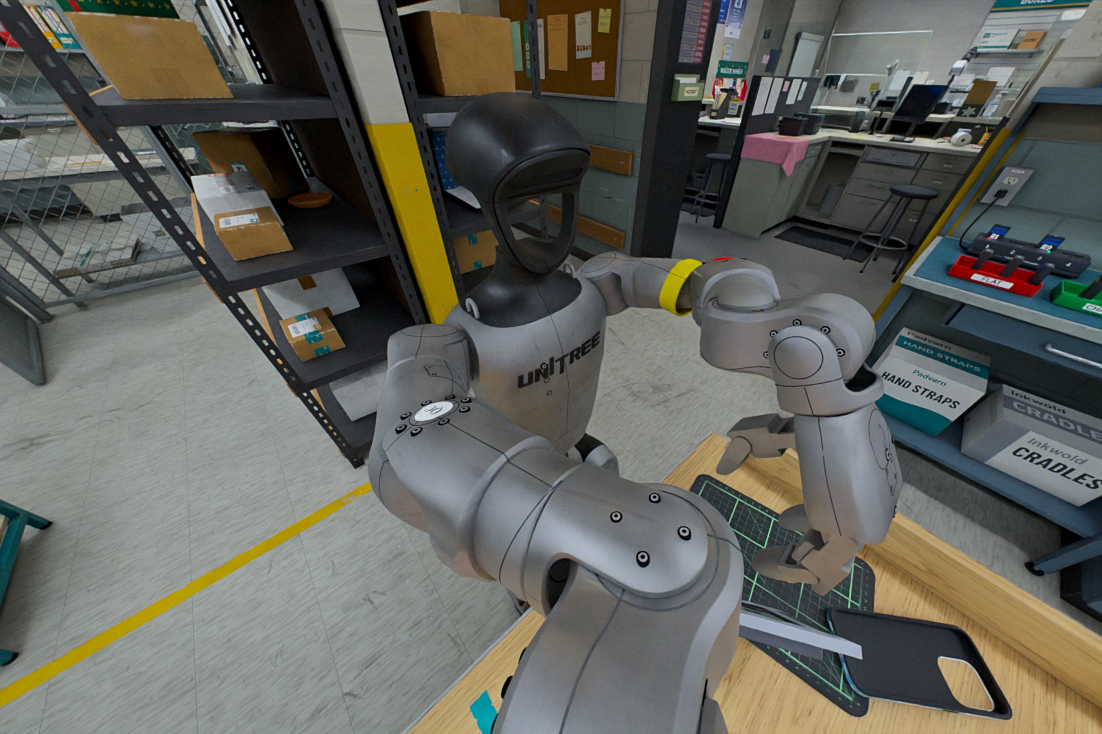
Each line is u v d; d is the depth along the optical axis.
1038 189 1.188
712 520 0.116
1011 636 0.373
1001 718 0.328
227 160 1.383
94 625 1.056
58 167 2.106
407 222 1.084
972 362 1.342
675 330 2.344
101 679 0.964
